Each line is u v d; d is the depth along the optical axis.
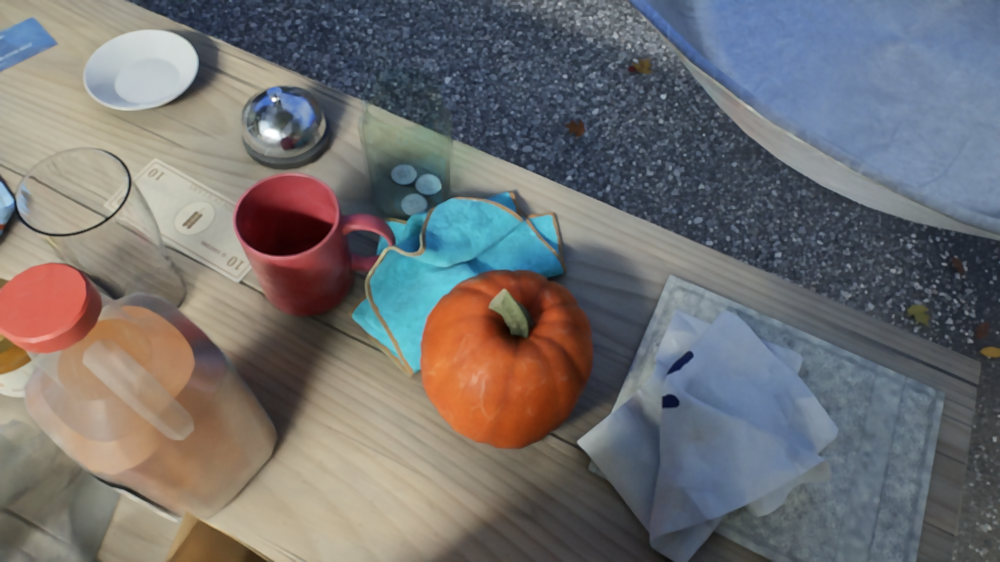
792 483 0.550
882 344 0.628
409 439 0.560
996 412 1.609
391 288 0.596
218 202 0.657
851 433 0.581
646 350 0.606
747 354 0.589
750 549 0.532
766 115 0.184
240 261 0.628
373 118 0.719
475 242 0.621
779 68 0.299
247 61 0.747
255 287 0.619
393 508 0.533
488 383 0.486
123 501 0.524
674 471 0.518
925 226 1.852
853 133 0.283
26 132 0.684
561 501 0.544
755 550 0.531
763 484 0.512
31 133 0.683
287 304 0.587
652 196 1.849
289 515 0.526
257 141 0.655
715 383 0.559
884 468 0.568
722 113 2.009
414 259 0.622
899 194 0.175
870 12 0.320
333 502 0.533
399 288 0.598
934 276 1.778
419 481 0.544
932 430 0.586
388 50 2.045
